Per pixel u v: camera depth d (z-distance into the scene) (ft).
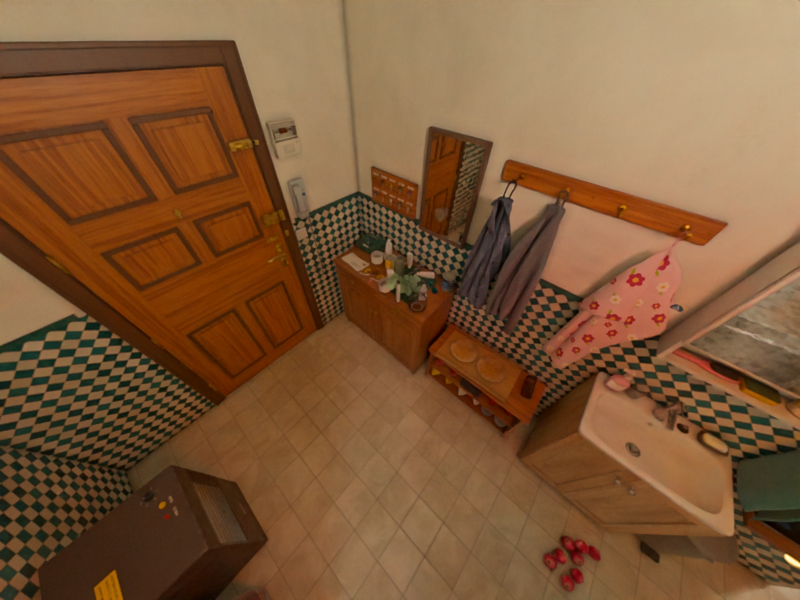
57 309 3.512
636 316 3.464
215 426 6.314
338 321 8.658
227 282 5.189
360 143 5.681
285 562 4.766
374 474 5.751
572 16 2.671
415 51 3.886
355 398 6.903
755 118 2.279
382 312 6.467
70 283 3.453
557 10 2.718
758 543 4.459
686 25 2.259
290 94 4.335
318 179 5.574
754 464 3.517
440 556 4.889
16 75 2.465
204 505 4.034
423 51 3.812
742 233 2.692
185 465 5.744
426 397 6.985
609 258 3.647
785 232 2.502
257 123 4.146
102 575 2.983
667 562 4.924
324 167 5.536
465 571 4.763
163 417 5.656
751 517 3.418
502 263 4.700
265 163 4.557
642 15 2.383
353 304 7.435
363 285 6.315
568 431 4.324
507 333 4.996
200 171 3.923
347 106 5.222
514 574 4.756
